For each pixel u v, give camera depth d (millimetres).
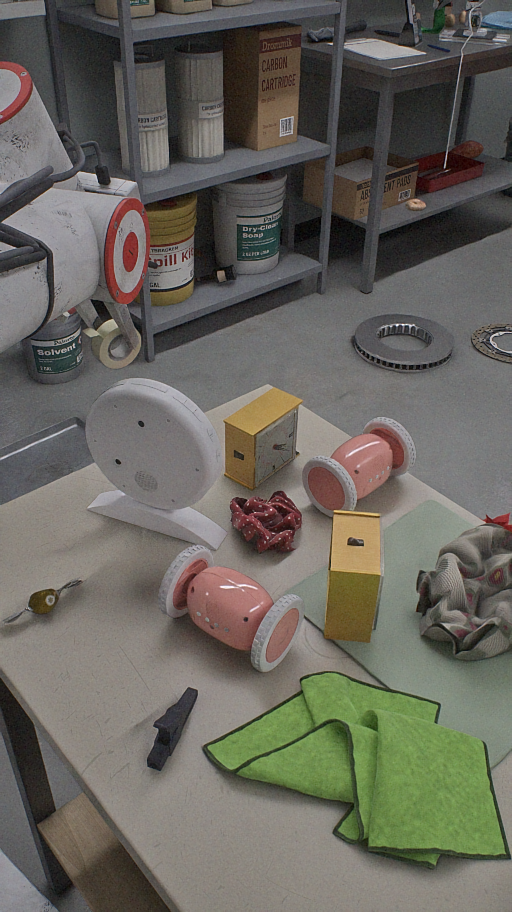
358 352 3051
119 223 587
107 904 1228
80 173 823
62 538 999
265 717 799
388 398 2816
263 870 683
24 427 2645
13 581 941
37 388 2830
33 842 1563
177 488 954
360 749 742
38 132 663
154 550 985
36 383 2856
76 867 1271
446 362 3007
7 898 725
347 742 756
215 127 2816
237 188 3030
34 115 653
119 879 1258
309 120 3556
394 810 700
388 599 923
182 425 896
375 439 1040
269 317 3272
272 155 2956
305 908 659
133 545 991
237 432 1042
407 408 2769
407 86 3019
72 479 1090
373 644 871
